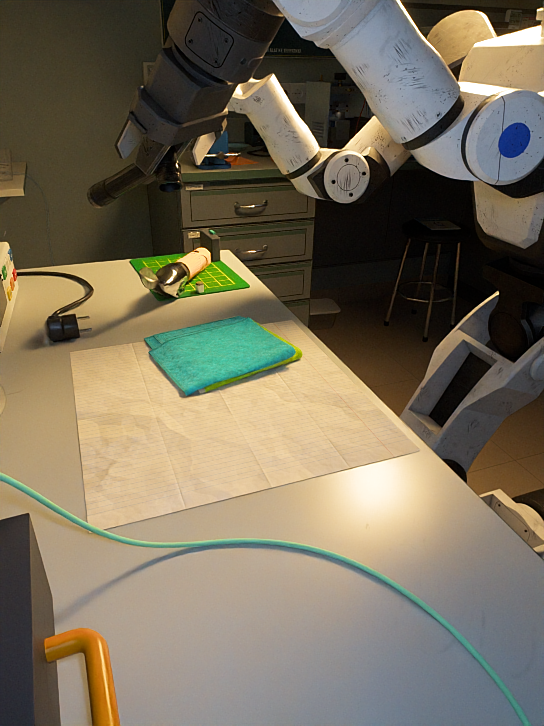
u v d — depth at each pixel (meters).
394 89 0.464
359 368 2.447
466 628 0.390
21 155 2.216
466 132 0.471
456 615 0.399
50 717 0.293
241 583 0.420
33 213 2.333
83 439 0.577
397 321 2.909
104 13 2.093
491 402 0.862
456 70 0.814
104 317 0.858
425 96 0.464
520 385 0.842
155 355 0.736
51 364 0.722
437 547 0.455
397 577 0.427
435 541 0.460
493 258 2.919
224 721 0.332
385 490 0.515
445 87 0.467
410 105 0.469
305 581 0.423
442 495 0.510
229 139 2.451
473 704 0.343
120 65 2.191
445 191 2.956
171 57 0.483
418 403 0.956
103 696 0.295
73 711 0.336
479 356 0.918
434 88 0.463
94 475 0.527
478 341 0.976
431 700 0.345
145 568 0.432
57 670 0.359
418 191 2.895
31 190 2.289
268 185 1.893
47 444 0.570
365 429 0.600
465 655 0.372
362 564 0.433
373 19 0.433
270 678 0.356
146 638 0.379
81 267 1.067
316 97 2.173
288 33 2.343
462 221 3.092
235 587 0.417
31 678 0.265
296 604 0.405
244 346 0.741
